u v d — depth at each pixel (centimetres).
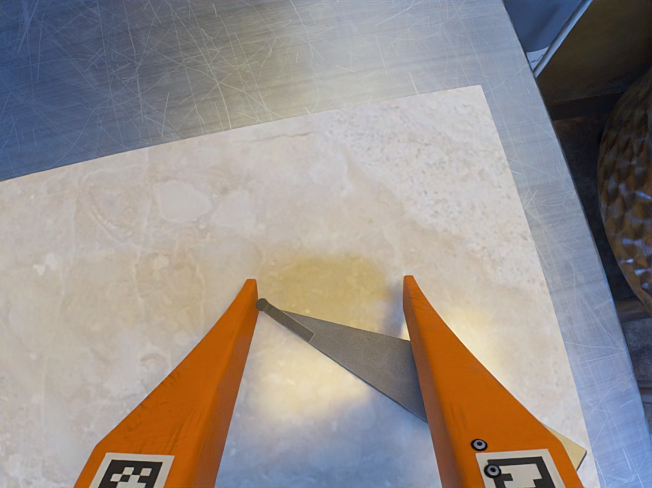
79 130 21.8
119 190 20.9
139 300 19.8
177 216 20.7
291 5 23.6
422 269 20.4
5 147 21.5
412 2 23.8
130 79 22.4
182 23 23.2
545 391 19.3
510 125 22.3
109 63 22.6
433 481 18.4
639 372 106.1
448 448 10.8
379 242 20.6
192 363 13.7
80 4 23.4
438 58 23.1
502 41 23.4
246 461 18.5
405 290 18.2
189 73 22.6
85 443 18.4
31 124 21.8
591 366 19.9
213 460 11.9
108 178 21.0
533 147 22.1
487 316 20.0
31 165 21.3
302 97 22.4
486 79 22.9
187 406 11.9
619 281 111.1
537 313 20.1
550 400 19.3
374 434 18.8
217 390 12.8
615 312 20.4
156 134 21.8
